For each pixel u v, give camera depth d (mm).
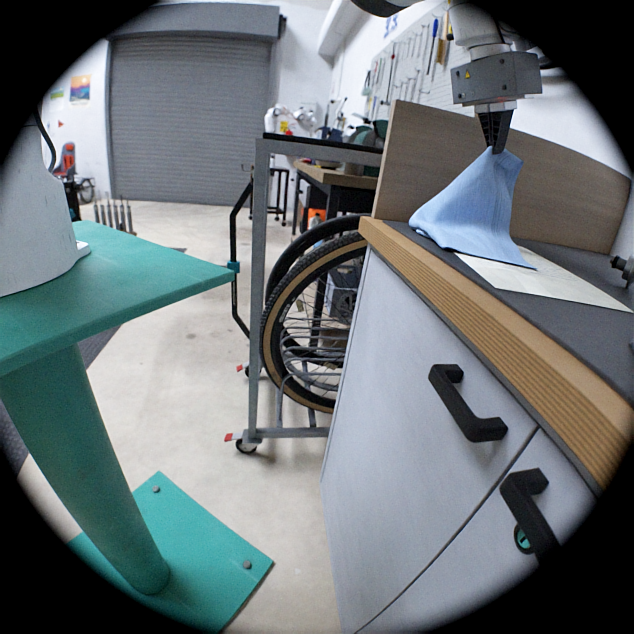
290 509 844
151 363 1339
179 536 718
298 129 4801
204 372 1335
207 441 1019
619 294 305
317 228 948
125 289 256
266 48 4157
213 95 4371
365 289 557
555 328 194
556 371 154
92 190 4462
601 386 143
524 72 285
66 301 225
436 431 304
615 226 592
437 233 372
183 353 1436
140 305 237
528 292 253
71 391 315
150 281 276
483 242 377
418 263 321
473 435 209
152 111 4340
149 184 4823
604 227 590
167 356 1400
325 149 578
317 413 1201
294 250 981
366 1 296
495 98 345
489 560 204
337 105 3845
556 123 757
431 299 292
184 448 979
